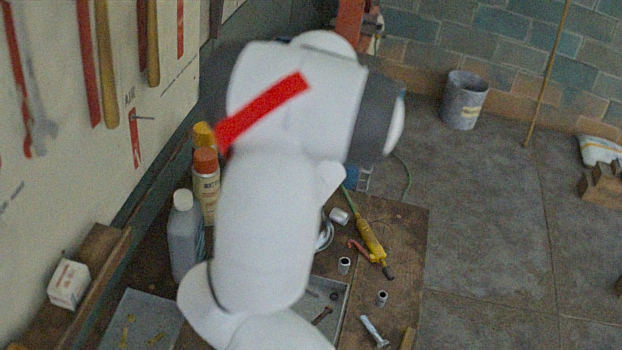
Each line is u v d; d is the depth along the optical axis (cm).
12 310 66.0
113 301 105.8
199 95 52.4
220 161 145.2
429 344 209.5
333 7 338.2
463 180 295.7
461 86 343.7
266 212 47.6
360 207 137.8
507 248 257.6
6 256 62.9
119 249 84.4
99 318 101.8
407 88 365.2
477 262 248.1
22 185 64.3
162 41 100.1
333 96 49.1
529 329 218.8
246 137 50.8
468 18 319.7
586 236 271.1
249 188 47.3
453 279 238.4
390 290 117.8
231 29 155.1
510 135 339.7
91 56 74.9
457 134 331.2
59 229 77.2
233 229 49.9
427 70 352.5
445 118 337.2
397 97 50.7
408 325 110.8
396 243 129.3
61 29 64.5
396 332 109.1
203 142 121.5
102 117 83.9
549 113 347.4
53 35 63.0
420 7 323.5
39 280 73.1
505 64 333.6
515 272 245.3
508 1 304.5
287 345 61.4
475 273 242.5
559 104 340.7
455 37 330.7
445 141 323.2
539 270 247.7
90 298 76.1
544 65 325.5
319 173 88.5
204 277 65.0
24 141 62.7
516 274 244.3
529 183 301.8
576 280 244.4
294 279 54.6
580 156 333.6
